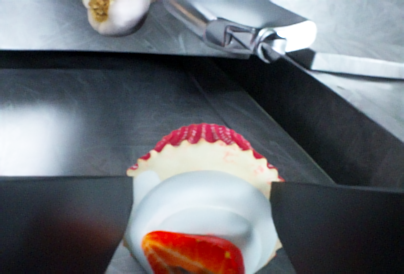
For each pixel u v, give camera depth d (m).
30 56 0.357
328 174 0.288
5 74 0.308
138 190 0.113
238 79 0.435
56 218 0.058
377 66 0.338
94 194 0.075
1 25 0.253
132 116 0.284
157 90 0.338
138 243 0.107
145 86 0.341
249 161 0.111
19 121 0.244
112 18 0.236
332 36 0.391
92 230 0.074
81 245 0.069
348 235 0.064
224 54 0.347
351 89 0.290
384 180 0.232
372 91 0.307
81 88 0.311
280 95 0.351
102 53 0.402
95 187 0.075
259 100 0.390
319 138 0.298
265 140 0.289
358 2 0.403
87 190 0.071
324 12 0.394
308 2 0.379
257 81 0.392
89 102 0.291
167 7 0.280
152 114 0.293
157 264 0.098
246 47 0.219
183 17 0.241
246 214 0.103
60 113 0.266
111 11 0.233
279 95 0.353
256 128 0.305
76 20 0.275
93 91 0.310
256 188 0.109
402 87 0.348
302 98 0.318
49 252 0.056
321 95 0.293
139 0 0.237
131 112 0.289
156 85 0.348
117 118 0.276
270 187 0.112
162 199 0.102
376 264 0.055
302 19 0.232
